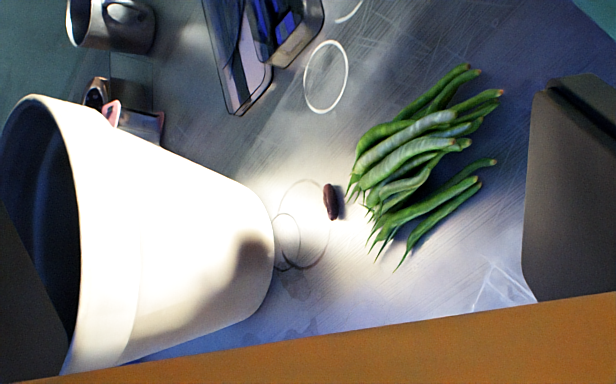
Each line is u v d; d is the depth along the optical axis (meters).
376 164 0.496
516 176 0.436
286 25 0.577
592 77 0.081
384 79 0.519
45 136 0.592
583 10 0.383
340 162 0.564
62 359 0.098
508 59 0.434
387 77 0.516
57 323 0.099
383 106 0.522
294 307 0.627
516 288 0.442
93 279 0.470
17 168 0.613
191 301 0.564
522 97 0.429
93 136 0.489
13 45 0.929
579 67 0.398
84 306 0.474
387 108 0.519
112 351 0.520
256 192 0.661
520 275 0.439
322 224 0.588
